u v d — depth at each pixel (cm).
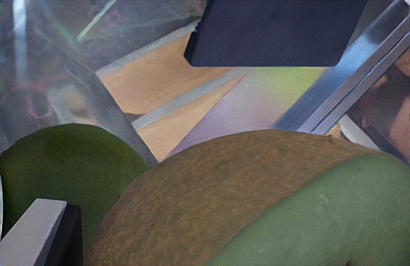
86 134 28.6
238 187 7.2
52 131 28.7
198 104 145.8
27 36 143.0
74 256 9.1
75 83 93.5
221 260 6.7
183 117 145.4
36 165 27.3
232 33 32.4
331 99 41.1
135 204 7.9
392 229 8.5
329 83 41.2
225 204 7.0
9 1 135.0
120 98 159.8
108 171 27.5
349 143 7.8
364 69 40.8
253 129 41.8
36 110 157.7
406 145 167.7
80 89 92.6
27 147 28.1
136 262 7.1
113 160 28.0
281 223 7.0
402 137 169.0
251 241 6.8
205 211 7.1
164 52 157.4
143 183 8.2
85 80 92.6
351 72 40.6
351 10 35.6
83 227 26.7
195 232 6.9
